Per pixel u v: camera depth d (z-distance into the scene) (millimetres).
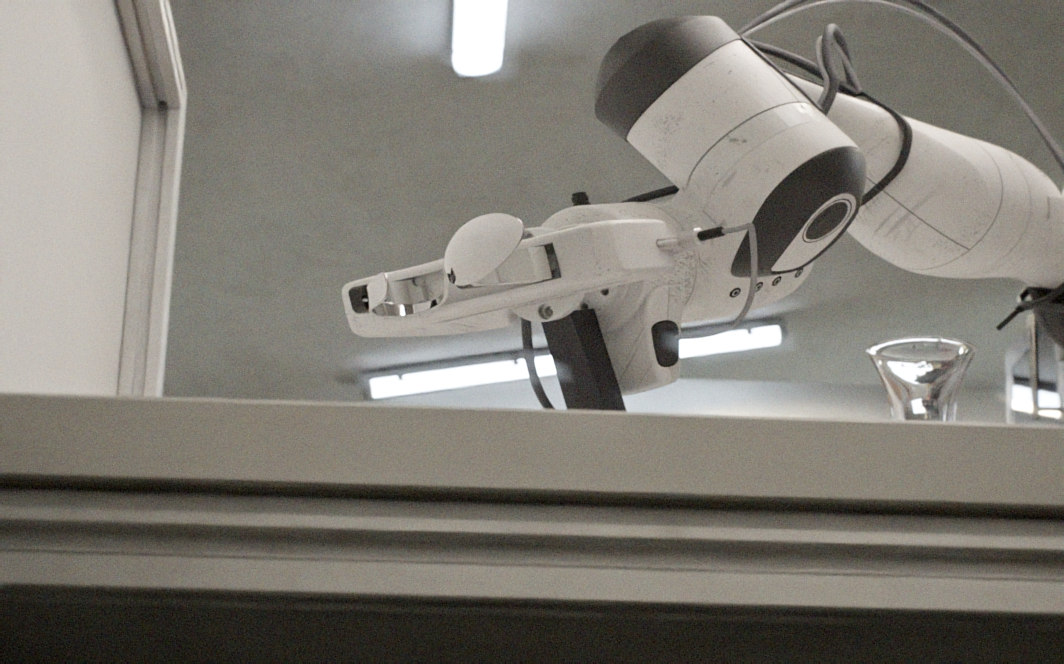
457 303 1526
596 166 6700
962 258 1794
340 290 7385
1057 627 859
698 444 840
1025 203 1810
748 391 8666
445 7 5571
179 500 835
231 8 5407
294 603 849
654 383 1578
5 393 835
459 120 6233
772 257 1603
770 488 836
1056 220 1854
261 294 7309
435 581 830
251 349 7814
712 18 1644
